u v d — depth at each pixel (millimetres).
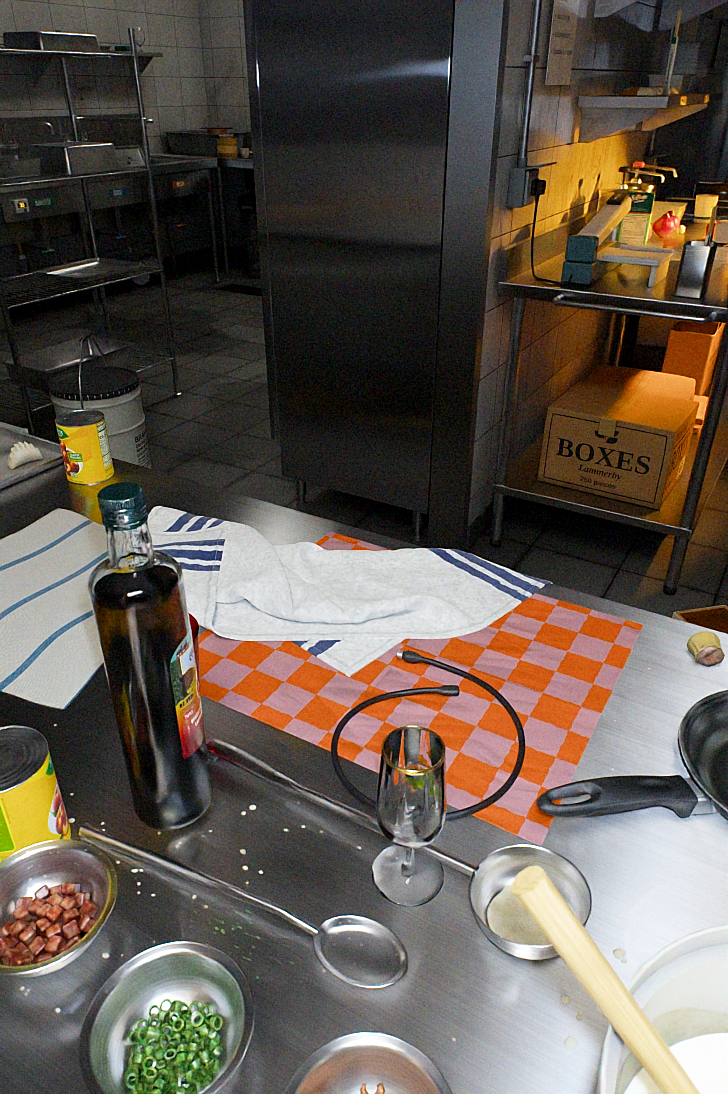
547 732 796
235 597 972
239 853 672
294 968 585
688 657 902
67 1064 529
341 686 856
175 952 552
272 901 633
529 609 983
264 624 948
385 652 907
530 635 936
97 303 5337
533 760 763
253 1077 522
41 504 1229
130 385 2918
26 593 1013
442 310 2271
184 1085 508
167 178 5562
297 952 596
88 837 678
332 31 2084
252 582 972
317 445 2731
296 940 604
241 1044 498
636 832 691
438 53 1975
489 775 746
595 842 682
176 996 555
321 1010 559
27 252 5064
